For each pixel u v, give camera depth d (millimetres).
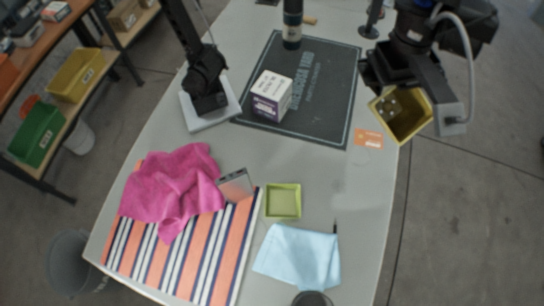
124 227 605
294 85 793
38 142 1193
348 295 534
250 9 989
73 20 1151
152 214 608
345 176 663
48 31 1100
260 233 603
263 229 608
